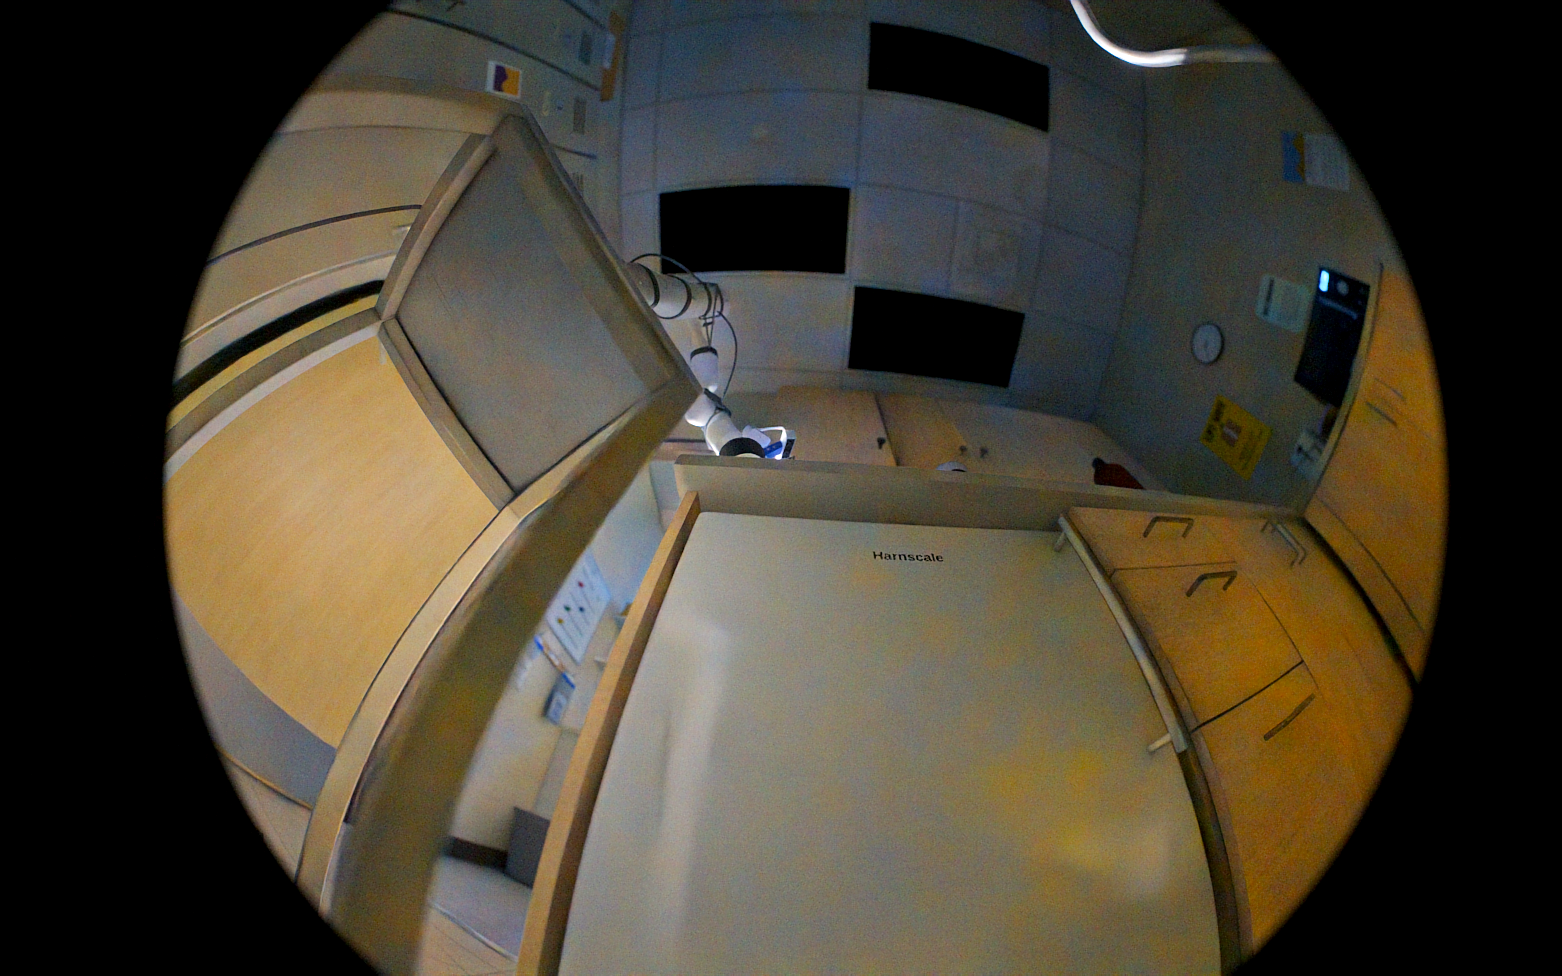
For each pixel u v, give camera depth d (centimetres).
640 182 166.0
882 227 182.8
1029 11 71.2
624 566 250.4
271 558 22.6
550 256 25.3
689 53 113.7
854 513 56.1
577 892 13.2
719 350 232.4
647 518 289.7
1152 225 136.9
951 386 238.2
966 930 12.4
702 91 131.9
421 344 28.9
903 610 37.5
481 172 18.8
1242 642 26.7
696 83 128.1
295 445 29.5
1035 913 12.2
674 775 22.6
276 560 24.1
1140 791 17.9
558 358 31.3
